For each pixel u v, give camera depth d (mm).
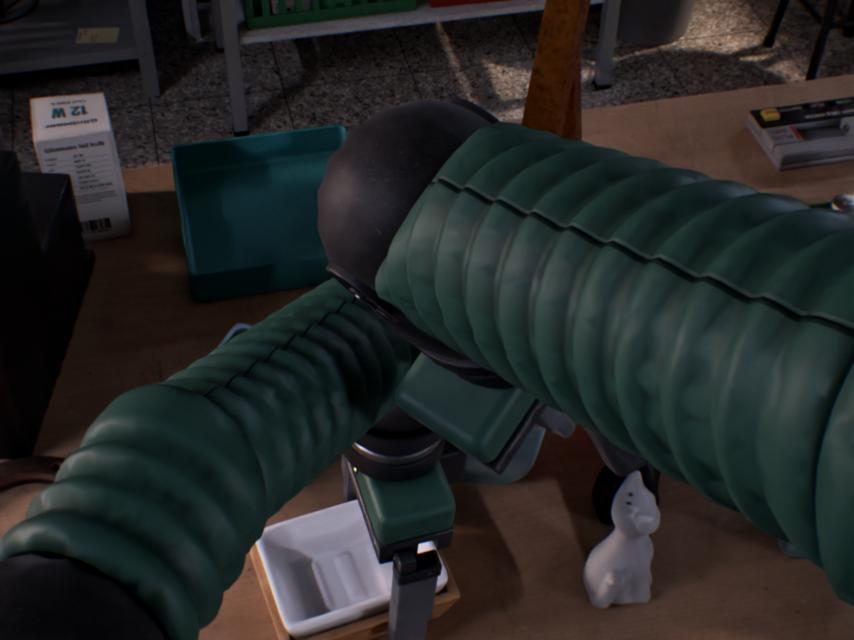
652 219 286
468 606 882
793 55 3002
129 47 2757
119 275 1123
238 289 1096
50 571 404
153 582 419
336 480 960
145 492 436
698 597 889
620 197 301
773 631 870
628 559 851
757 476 249
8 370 907
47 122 1086
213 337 1069
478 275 327
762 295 248
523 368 321
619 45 3025
